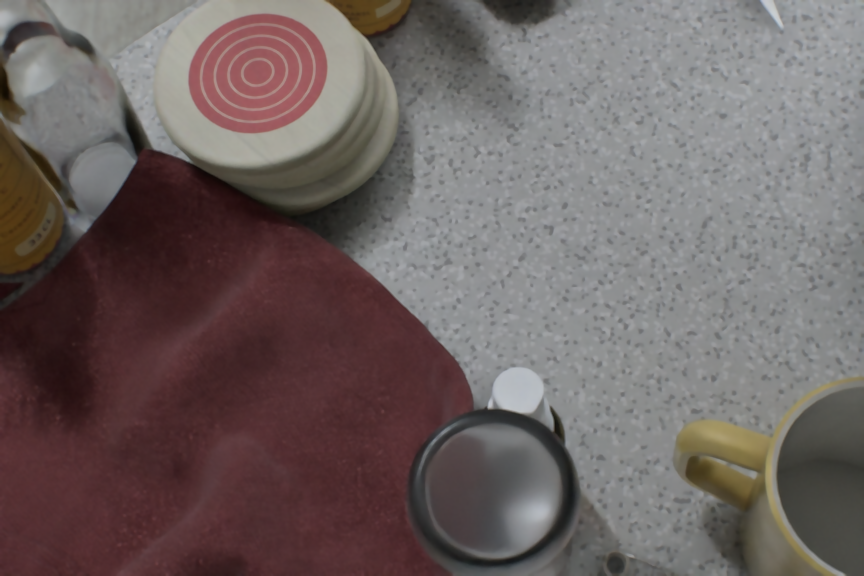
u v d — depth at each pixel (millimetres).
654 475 602
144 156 618
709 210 653
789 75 680
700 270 640
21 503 614
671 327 630
